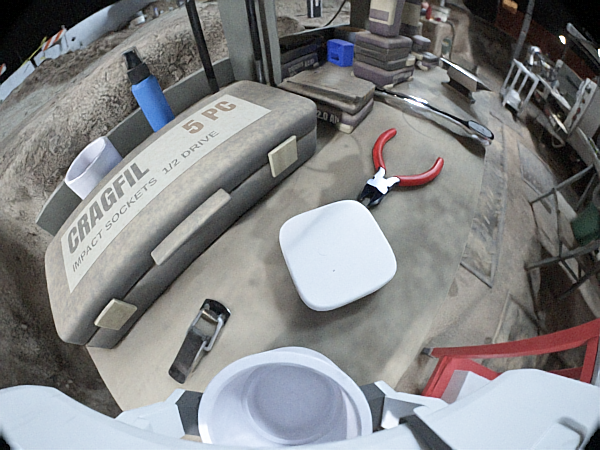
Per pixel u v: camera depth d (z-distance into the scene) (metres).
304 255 0.154
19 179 0.148
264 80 0.273
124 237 0.120
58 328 0.089
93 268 0.110
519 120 1.816
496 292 0.913
